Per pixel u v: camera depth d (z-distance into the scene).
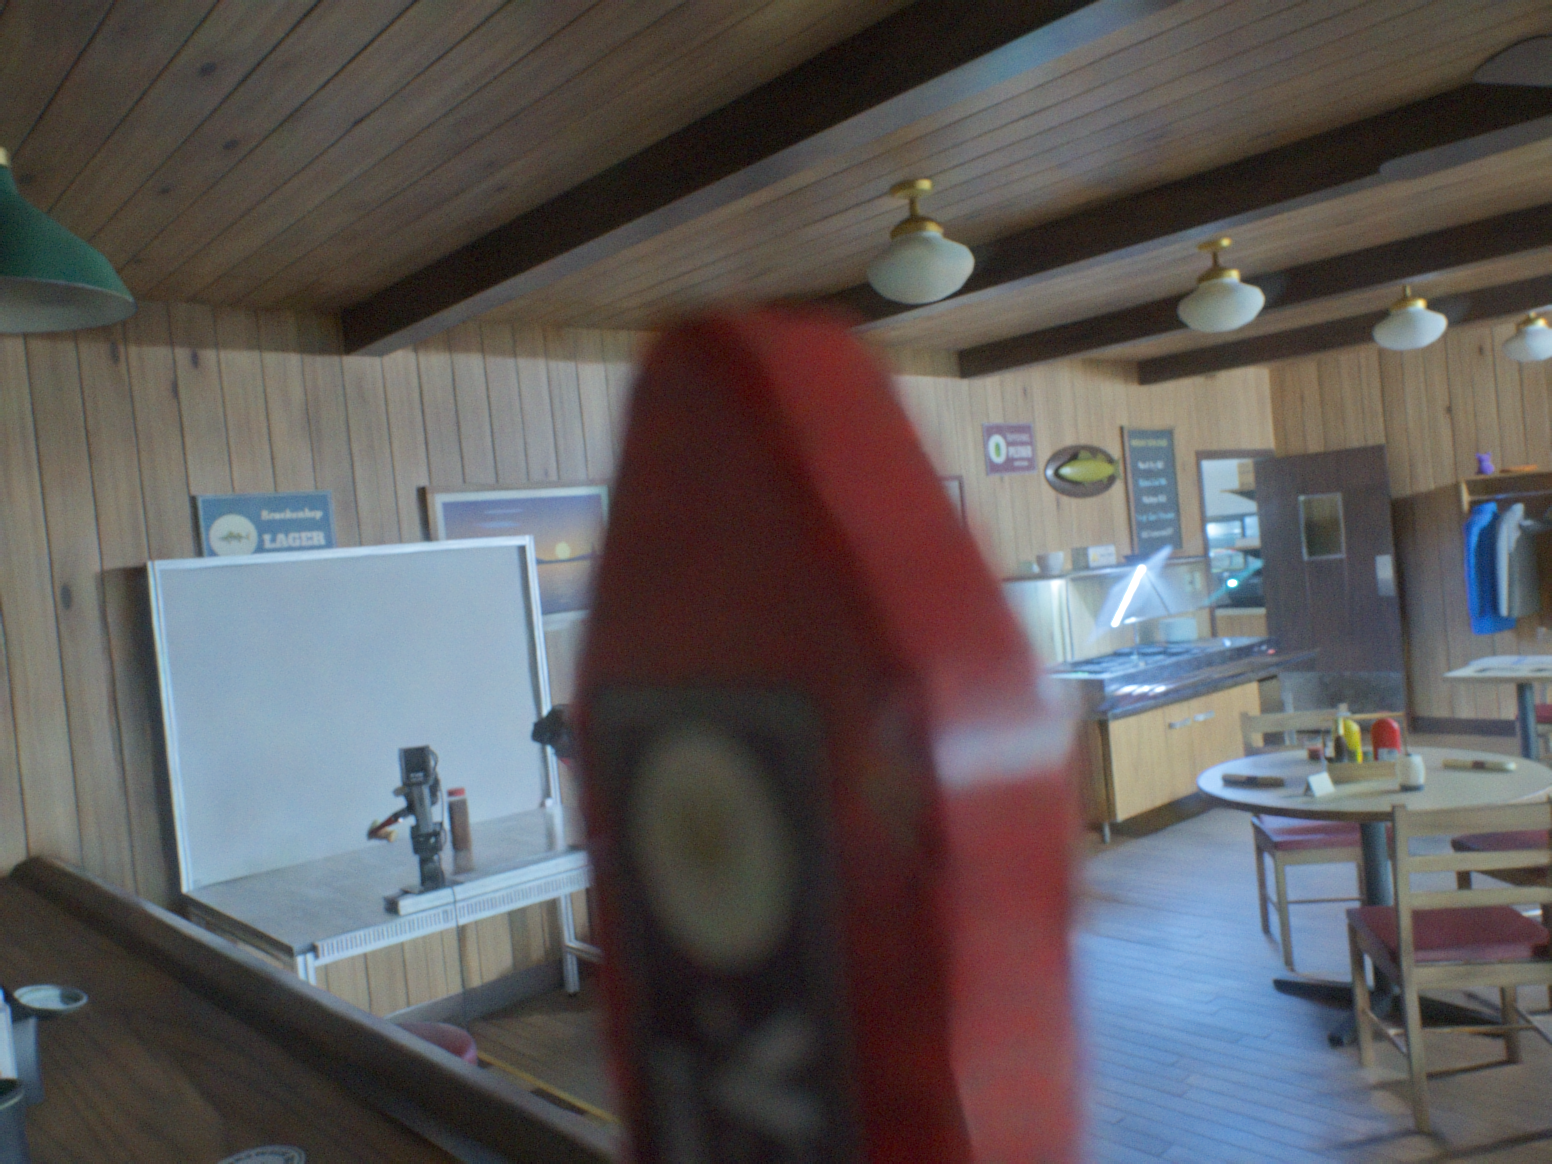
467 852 4.177
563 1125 1.232
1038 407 7.339
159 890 4.054
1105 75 2.918
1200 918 5.107
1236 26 2.706
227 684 4.147
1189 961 4.621
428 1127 1.312
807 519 0.090
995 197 3.863
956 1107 0.086
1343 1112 3.366
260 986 1.795
